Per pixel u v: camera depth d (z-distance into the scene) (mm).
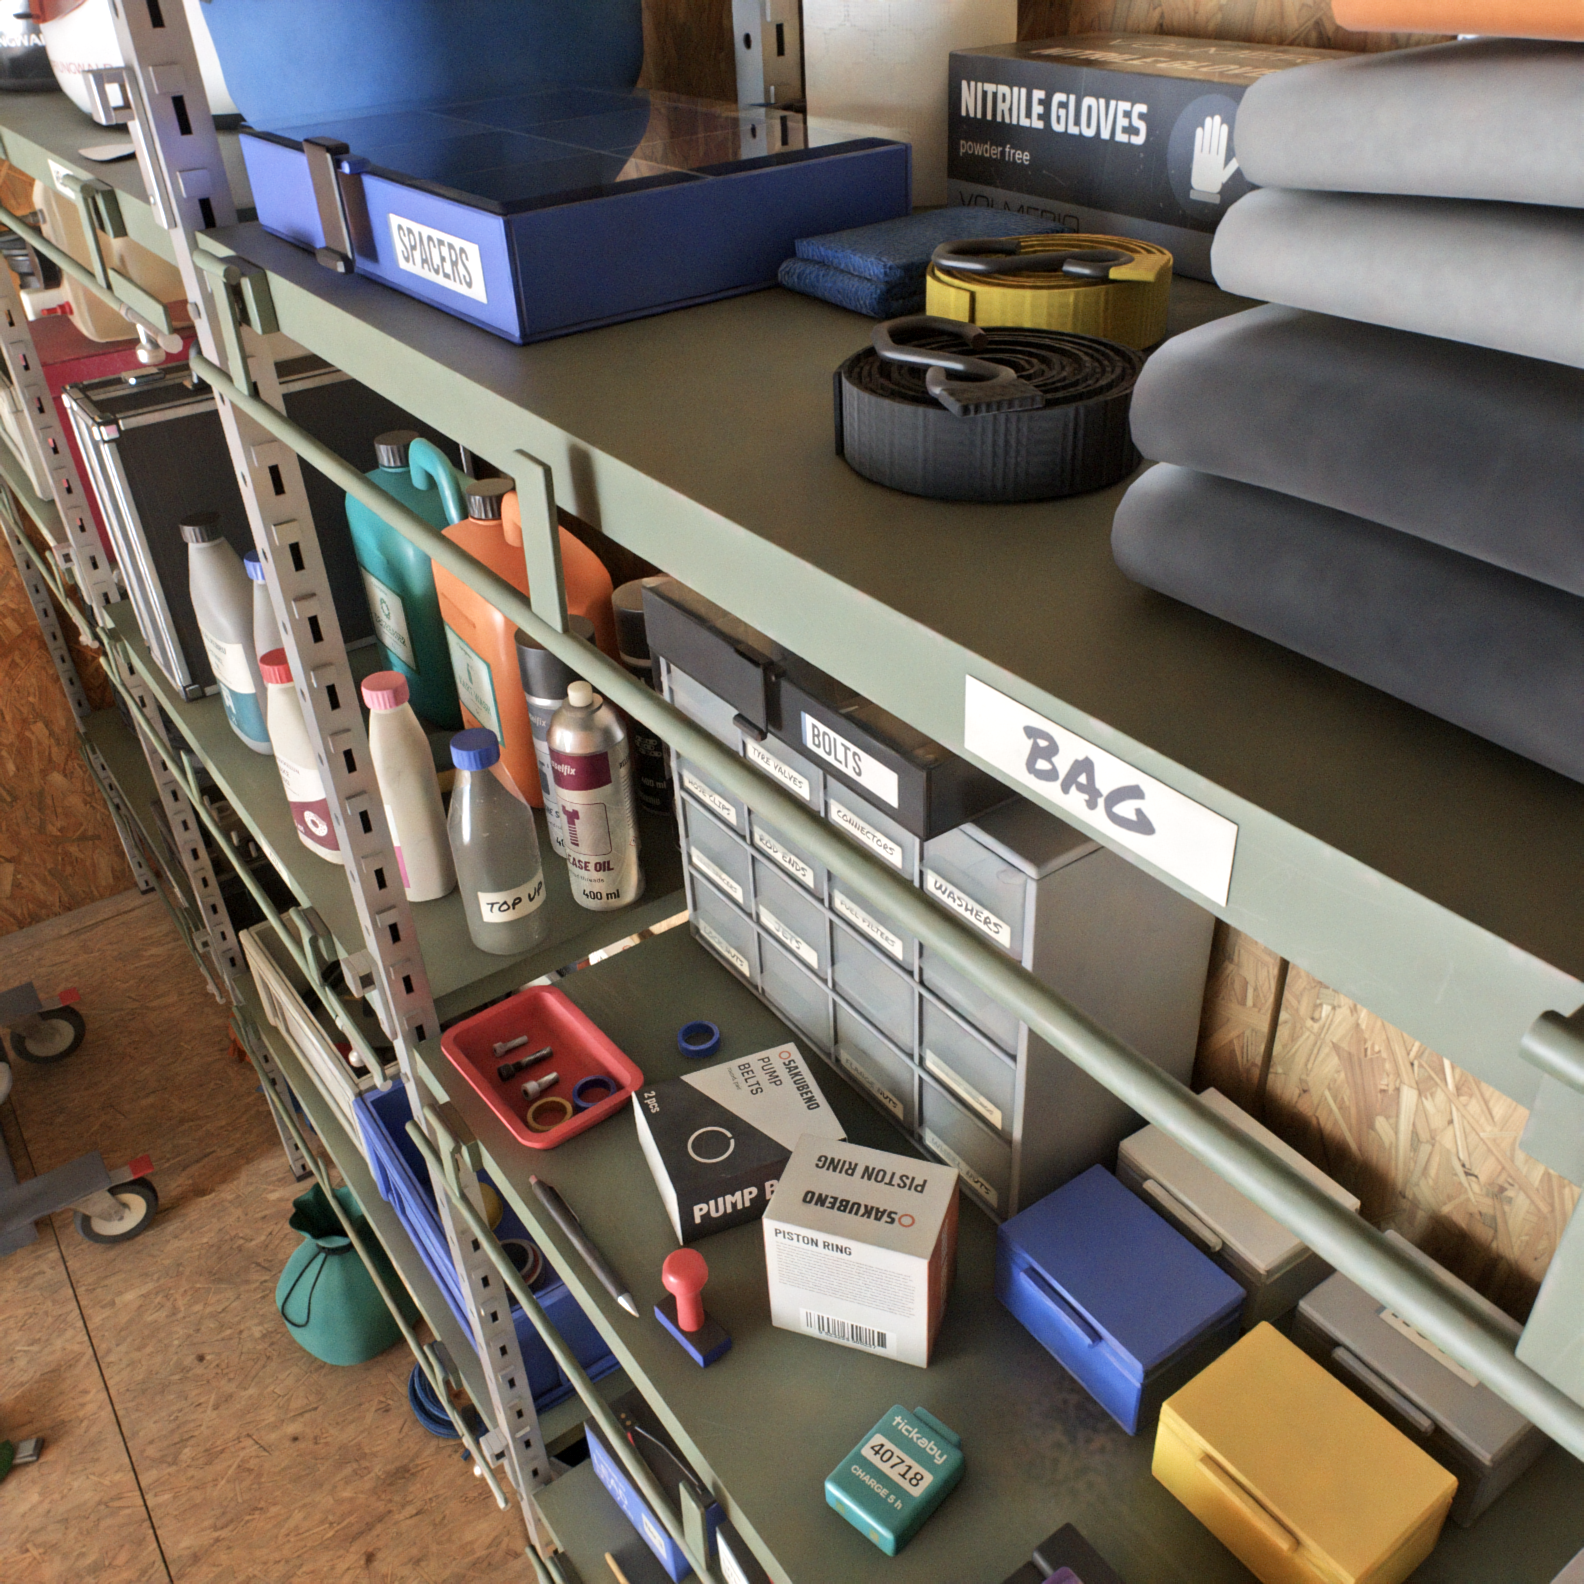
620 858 1203
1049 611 344
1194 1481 751
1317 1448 726
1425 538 273
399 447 1432
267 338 815
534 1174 985
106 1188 2199
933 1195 828
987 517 393
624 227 556
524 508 471
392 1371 2078
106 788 2937
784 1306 859
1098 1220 851
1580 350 242
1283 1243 832
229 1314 2173
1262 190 294
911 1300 814
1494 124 240
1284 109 271
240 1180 2396
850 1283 825
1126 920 828
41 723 2841
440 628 1418
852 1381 841
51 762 2886
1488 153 242
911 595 355
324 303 627
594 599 1275
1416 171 255
